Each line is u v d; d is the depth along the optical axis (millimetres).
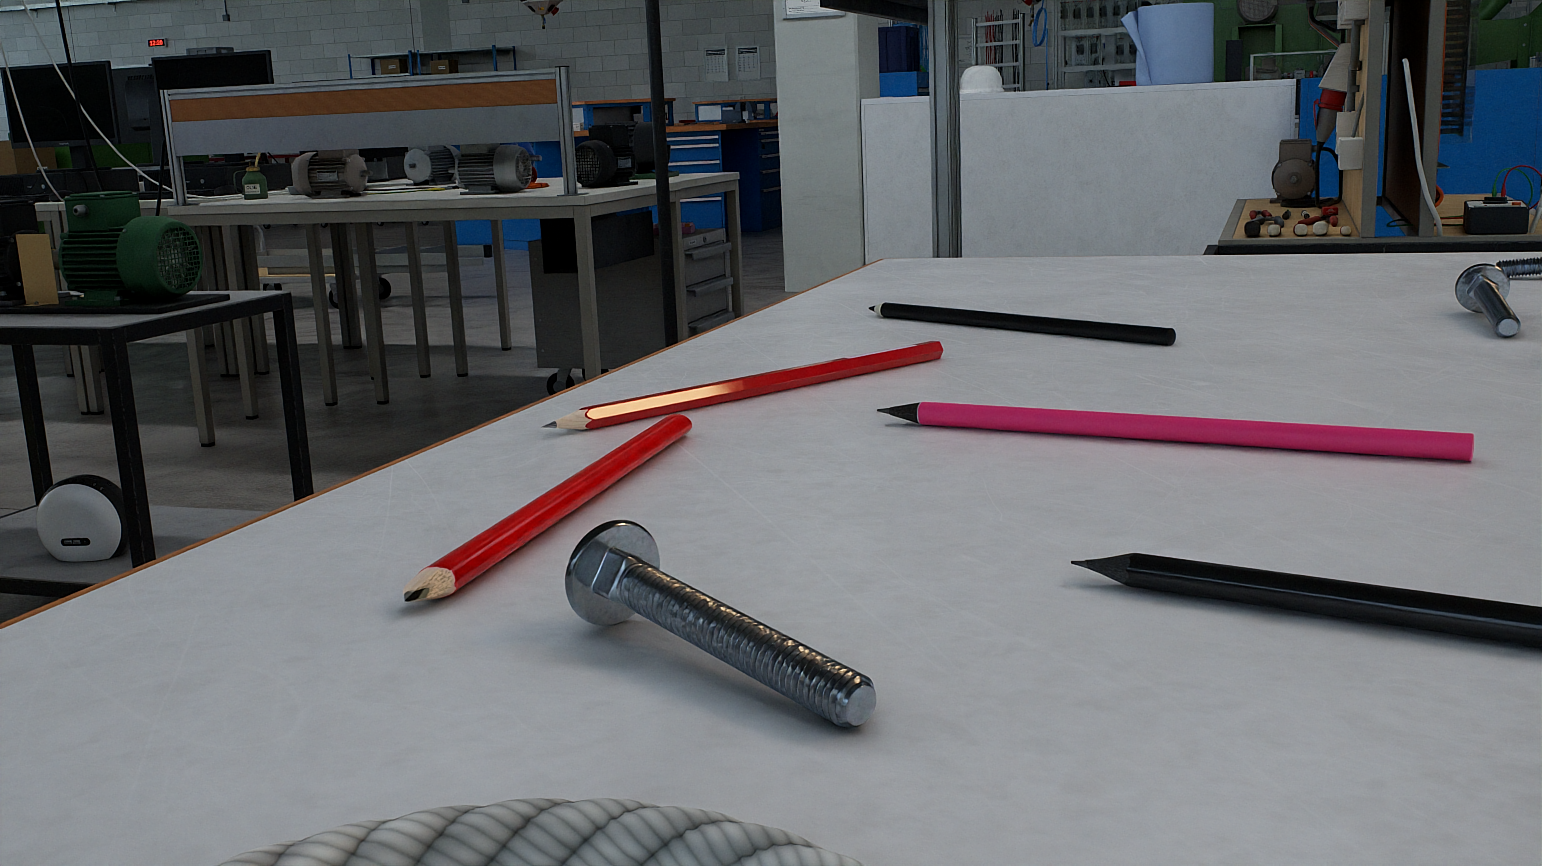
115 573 2752
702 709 256
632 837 192
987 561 332
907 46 10063
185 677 282
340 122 4290
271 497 3990
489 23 20587
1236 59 10468
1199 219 7296
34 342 2618
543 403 541
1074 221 7491
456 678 275
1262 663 265
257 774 238
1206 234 7301
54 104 5632
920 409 472
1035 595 307
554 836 194
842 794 222
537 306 5078
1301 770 223
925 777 226
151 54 22472
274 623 311
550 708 259
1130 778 223
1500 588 299
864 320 717
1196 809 212
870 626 293
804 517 374
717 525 370
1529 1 13027
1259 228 3436
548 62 20432
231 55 5336
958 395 522
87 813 227
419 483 428
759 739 243
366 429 4842
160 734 255
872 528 362
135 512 2629
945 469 417
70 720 263
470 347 6535
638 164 5031
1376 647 271
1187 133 7227
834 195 7860
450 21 20770
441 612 313
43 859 213
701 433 478
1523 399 475
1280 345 596
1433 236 3288
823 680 244
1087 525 356
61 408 5473
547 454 458
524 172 4460
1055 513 368
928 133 7630
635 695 263
